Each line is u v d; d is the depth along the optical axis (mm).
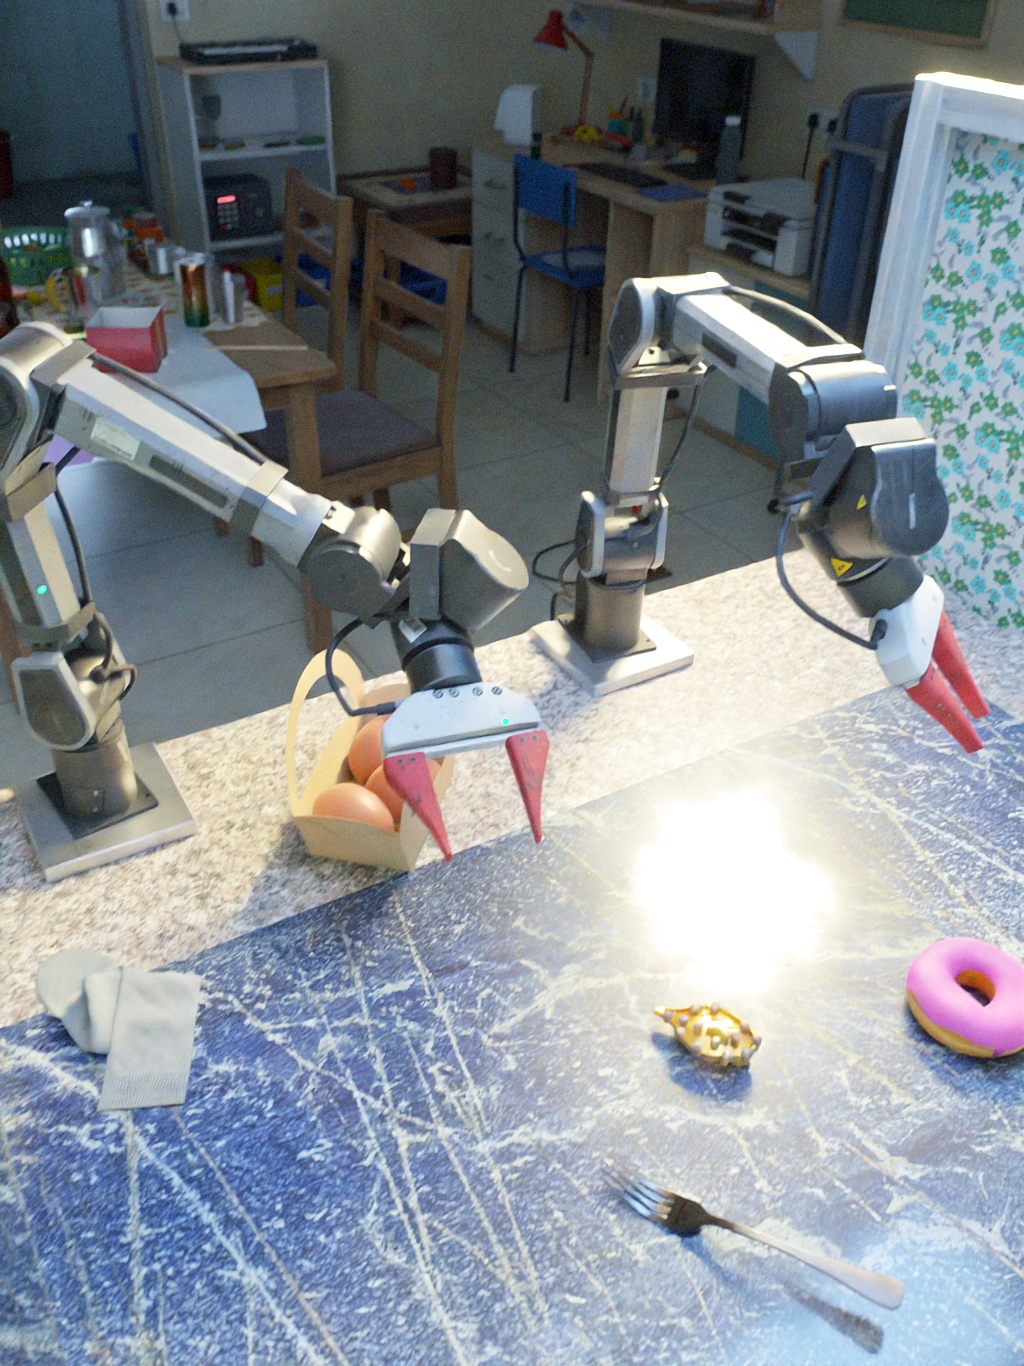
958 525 1423
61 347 868
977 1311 738
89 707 989
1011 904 1030
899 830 1106
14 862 1049
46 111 6915
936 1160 824
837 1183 808
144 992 917
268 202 4719
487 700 878
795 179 3849
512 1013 922
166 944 974
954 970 927
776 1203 795
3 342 840
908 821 1117
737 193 3633
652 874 1051
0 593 2540
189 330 2670
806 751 1202
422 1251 763
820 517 821
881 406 809
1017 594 1376
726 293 997
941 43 3397
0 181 6645
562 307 4696
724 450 4020
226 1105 849
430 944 978
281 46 4461
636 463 1180
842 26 3649
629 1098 860
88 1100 850
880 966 969
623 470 1181
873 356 1419
